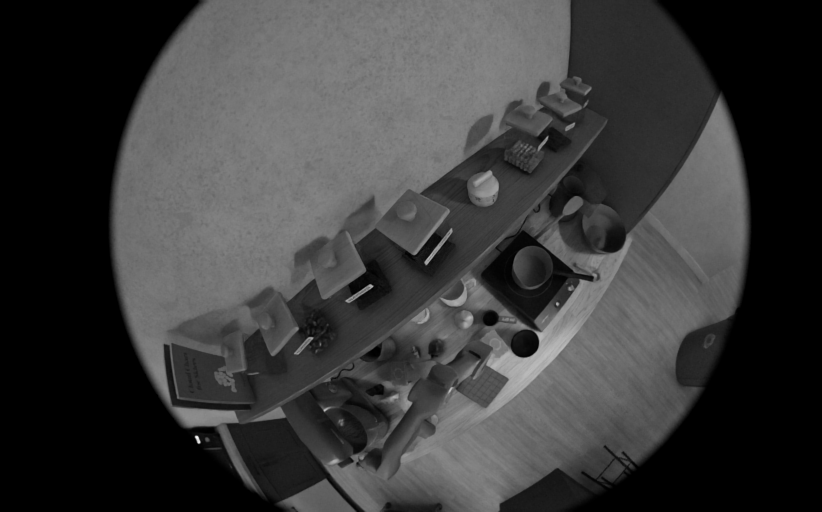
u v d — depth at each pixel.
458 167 0.556
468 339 0.781
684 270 1.152
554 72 0.552
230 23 0.093
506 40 0.366
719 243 0.673
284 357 0.379
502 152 0.554
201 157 0.173
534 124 0.394
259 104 0.200
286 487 0.459
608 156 0.696
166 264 0.176
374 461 0.248
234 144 0.205
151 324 0.149
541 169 0.498
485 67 0.395
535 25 0.366
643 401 0.742
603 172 0.771
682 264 1.192
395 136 0.391
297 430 0.369
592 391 1.031
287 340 0.273
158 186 0.127
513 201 0.469
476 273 0.917
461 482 0.836
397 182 0.471
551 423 0.998
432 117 0.413
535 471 0.752
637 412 0.709
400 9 0.218
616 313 1.300
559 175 0.478
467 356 0.539
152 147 0.096
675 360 0.773
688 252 1.124
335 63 0.233
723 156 0.431
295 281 0.443
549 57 0.485
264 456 0.615
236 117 0.186
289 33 0.160
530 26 0.362
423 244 0.315
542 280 0.772
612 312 1.319
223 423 0.566
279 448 0.821
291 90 0.220
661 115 0.362
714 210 0.681
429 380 0.406
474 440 1.076
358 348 0.372
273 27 0.139
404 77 0.316
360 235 0.500
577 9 0.345
